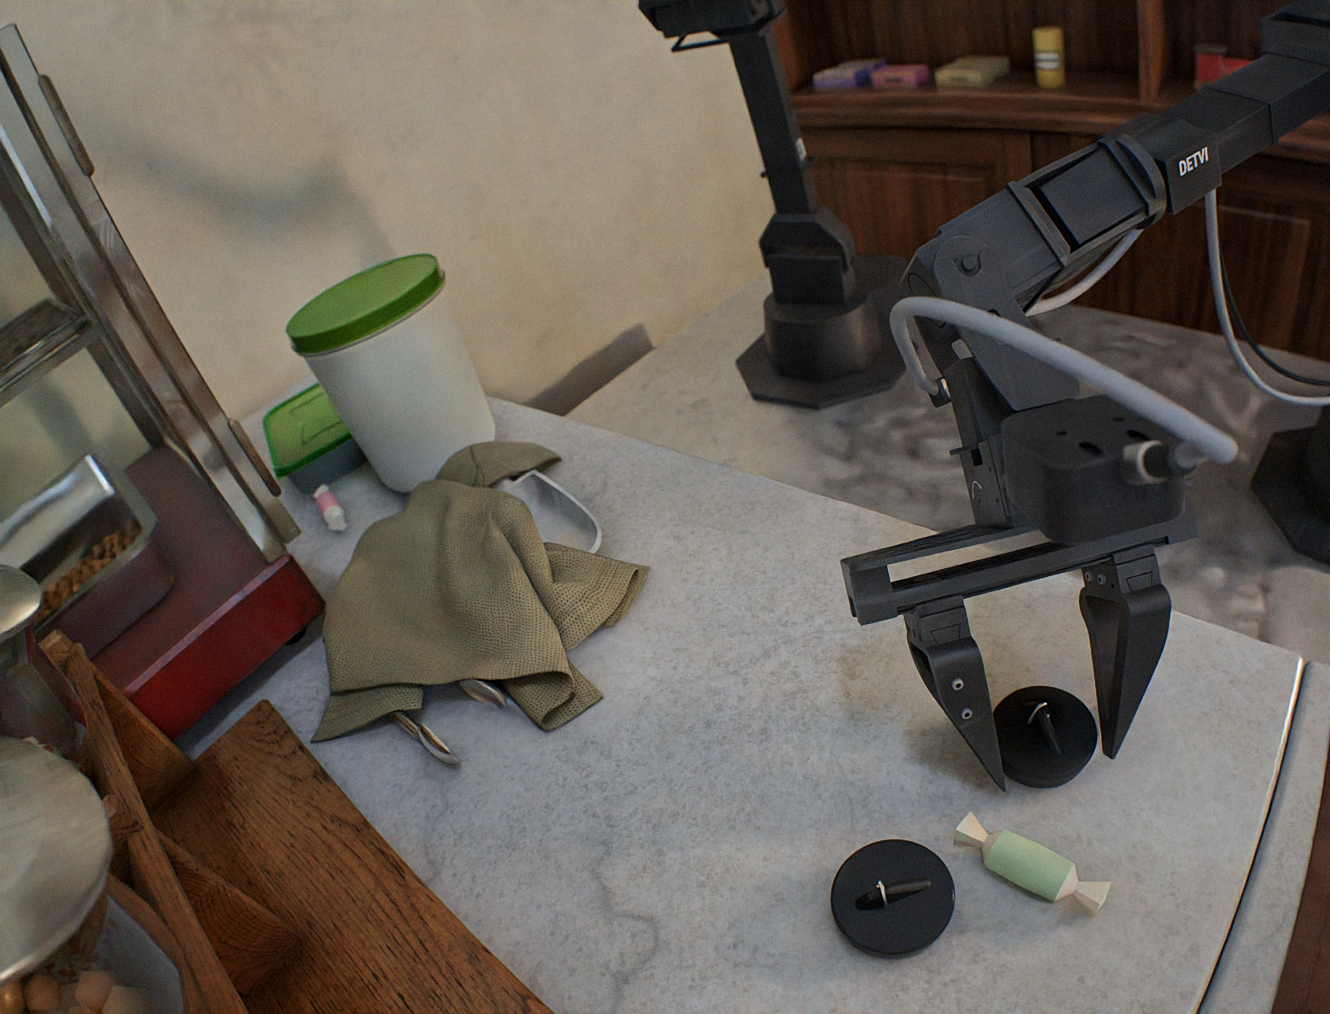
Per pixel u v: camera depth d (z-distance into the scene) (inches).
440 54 36.46
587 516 19.88
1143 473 6.96
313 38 31.26
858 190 54.67
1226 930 9.12
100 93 25.18
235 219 31.84
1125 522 7.64
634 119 47.75
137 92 26.35
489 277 43.75
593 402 37.17
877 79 51.01
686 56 49.13
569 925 12.34
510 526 19.26
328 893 13.28
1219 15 36.94
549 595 17.46
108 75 25.12
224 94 29.26
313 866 13.83
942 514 25.33
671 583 18.23
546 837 13.82
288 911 13.11
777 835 12.73
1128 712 11.18
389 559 20.67
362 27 32.81
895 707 14.06
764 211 60.57
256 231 32.82
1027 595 15.12
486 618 17.48
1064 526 7.78
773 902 11.81
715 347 38.33
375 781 15.79
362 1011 11.28
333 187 34.95
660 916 12.10
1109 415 8.23
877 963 10.57
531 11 39.37
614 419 35.42
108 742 11.32
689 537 19.31
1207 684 12.26
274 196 32.87
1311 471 20.08
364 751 16.53
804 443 30.33
